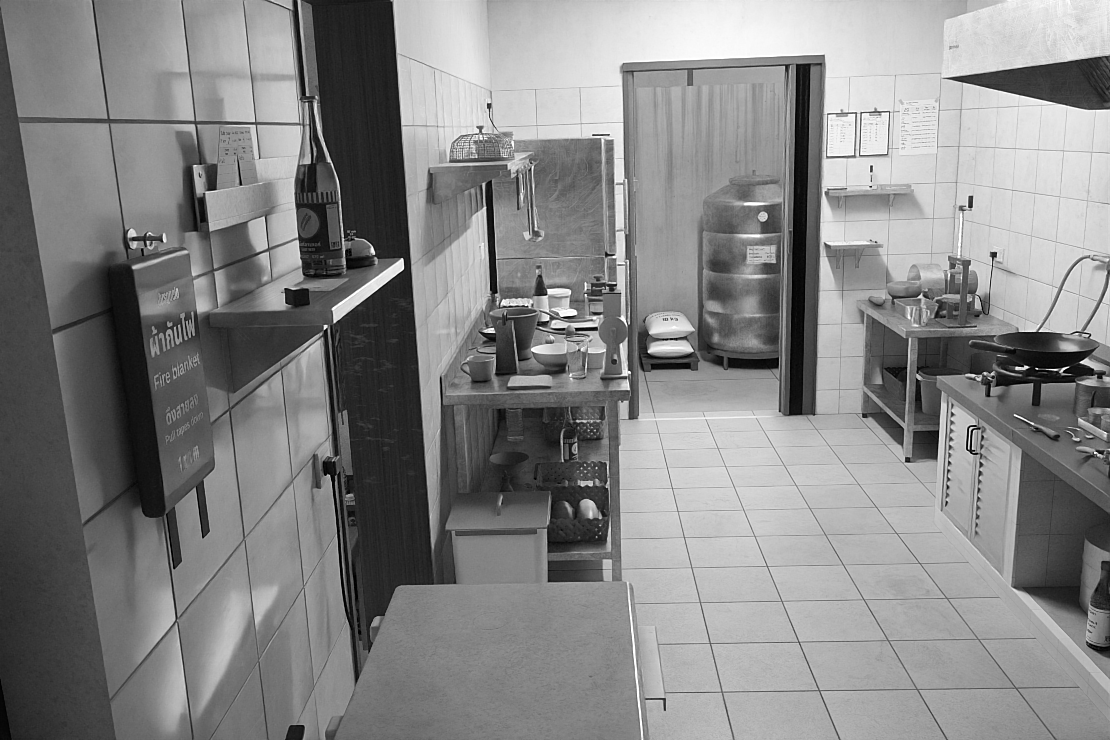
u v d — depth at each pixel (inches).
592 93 219.23
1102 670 117.37
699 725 114.97
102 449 41.33
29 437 38.69
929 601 142.26
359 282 61.53
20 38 36.13
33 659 40.99
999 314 200.01
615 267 202.50
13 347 37.85
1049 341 154.17
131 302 41.61
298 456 68.79
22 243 36.89
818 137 219.58
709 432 224.03
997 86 152.27
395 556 121.30
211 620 52.47
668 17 214.93
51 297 37.73
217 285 54.58
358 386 116.37
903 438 214.74
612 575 141.03
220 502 54.20
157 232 47.18
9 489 39.24
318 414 74.06
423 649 68.80
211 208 51.93
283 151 67.25
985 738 110.58
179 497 45.47
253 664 58.65
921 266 202.33
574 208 199.95
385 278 66.34
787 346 229.95
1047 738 110.18
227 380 55.73
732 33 215.24
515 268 203.23
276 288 60.34
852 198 222.62
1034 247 183.51
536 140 197.06
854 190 218.98
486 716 60.62
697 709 118.13
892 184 221.67
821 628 135.84
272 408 63.45
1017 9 125.16
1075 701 116.87
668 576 153.26
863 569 153.13
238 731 55.94
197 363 47.93
